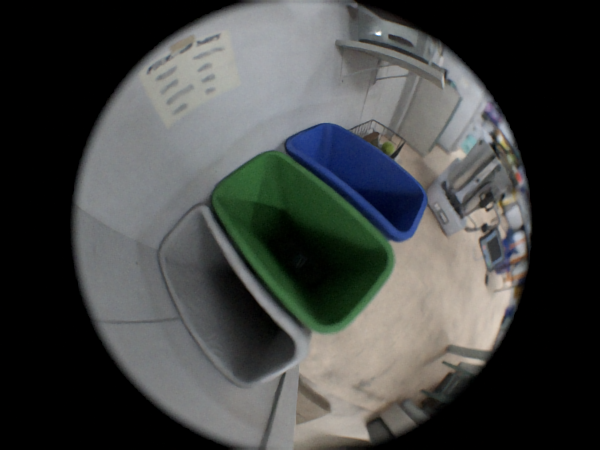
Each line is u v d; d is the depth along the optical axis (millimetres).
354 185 479
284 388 198
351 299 226
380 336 534
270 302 194
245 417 63
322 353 523
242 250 226
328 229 363
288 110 275
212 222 244
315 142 399
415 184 280
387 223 238
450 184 583
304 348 164
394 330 536
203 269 384
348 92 325
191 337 165
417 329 511
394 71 377
